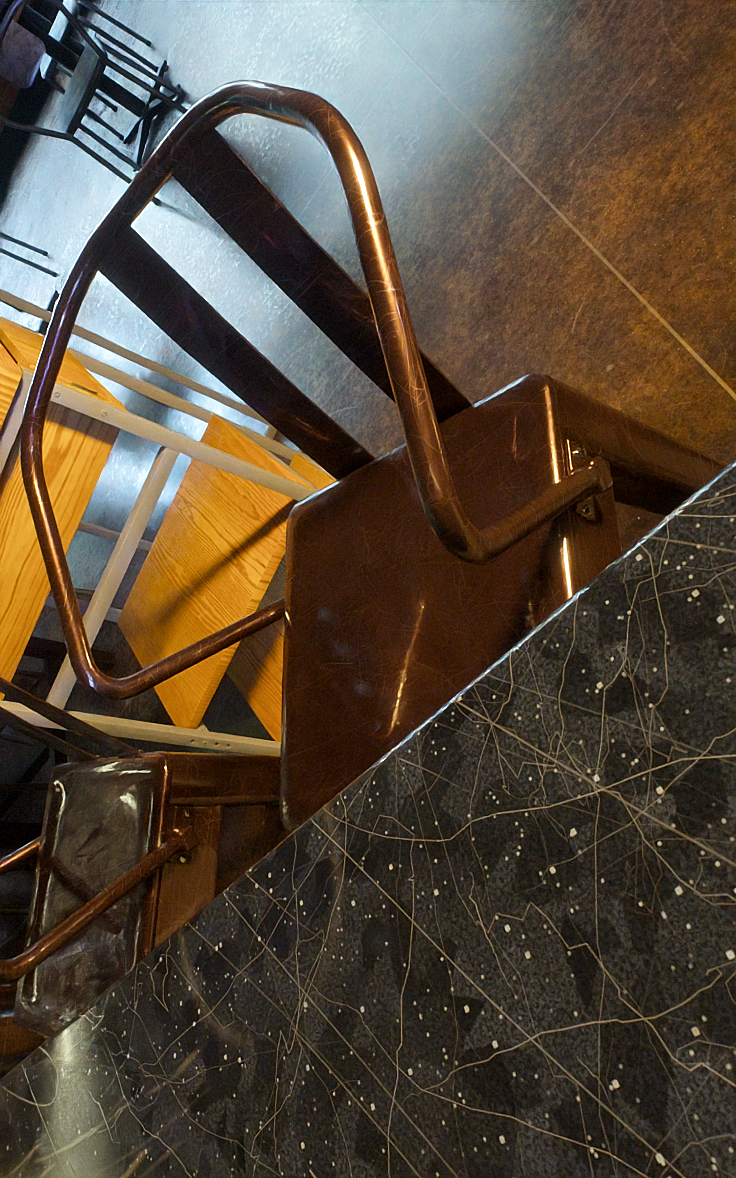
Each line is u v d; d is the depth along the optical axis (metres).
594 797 0.142
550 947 0.142
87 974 0.931
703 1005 0.121
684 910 0.126
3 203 6.353
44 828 1.109
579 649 0.152
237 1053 0.197
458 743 0.169
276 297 2.543
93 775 1.035
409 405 0.398
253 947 0.202
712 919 0.123
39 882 1.080
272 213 0.581
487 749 0.163
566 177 1.699
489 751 0.162
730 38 1.468
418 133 2.162
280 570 1.694
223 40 3.478
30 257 5.210
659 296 1.448
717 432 1.299
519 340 1.686
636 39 1.644
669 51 1.570
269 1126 0.183
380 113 2.337
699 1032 0.120
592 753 0.145
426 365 0.657
